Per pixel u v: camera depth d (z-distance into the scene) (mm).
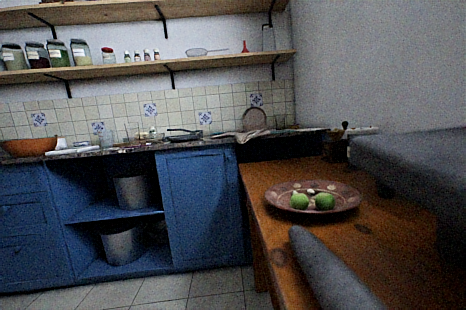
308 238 310
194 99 1698
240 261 1361
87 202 1502
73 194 1378
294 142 1797
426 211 437
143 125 1710
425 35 606
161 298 1220
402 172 222
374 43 799
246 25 1625
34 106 1635
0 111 1627
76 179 1419
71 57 1592
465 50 513
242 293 1201
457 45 529
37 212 1230
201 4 1433
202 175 1250
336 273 232
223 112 1731
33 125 1659
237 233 1323
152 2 1362
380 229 386
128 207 1355
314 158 1088
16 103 1623
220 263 1355
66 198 1318
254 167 1011
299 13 1463
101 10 1401
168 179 1233
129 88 1657
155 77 1654
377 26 777
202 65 1569
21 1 1507
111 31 1576
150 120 1707
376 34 786
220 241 1335
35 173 1180
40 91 1622
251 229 1116
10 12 1332
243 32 1633
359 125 937
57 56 1433
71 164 1388
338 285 217
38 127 1664
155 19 1570
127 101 1669
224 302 1152
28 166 1171
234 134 1163
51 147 1298
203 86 1689
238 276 1339
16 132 1661
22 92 1616
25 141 1177
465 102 524
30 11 1347
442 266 286
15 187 1188
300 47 1506
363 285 217
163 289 1287
